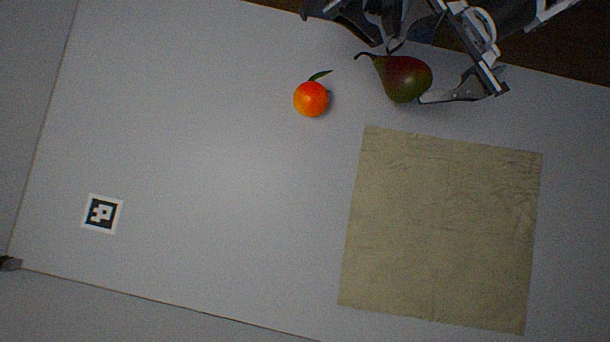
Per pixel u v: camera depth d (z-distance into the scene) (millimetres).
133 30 504
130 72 501
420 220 490
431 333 482
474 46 284
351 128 497
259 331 468
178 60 502
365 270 486
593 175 495
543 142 497
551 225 491
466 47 290
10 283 437
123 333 390
